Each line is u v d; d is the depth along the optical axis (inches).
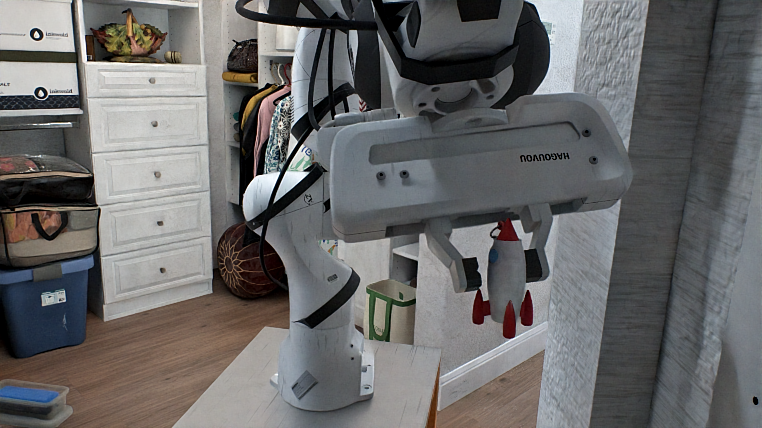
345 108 35.70
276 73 134.35
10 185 96.20
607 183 15.21
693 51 16.88
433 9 13.97
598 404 19.60
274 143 120.06
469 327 95.35
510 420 91.31
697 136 17.41
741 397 14.05
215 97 142.40
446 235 14.90
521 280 14.23
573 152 15.54
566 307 22.06
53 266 101.47
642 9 16.84
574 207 16.17
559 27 96.23
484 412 93.16
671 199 17.95
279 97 122.17
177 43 128.87
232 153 147.84
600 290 19.17
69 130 117.50
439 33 14.68
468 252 90.87
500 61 15.58
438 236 14.74
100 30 116.53
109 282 117.95
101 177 112.78
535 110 15.71
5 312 100.89
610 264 18.49
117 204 116.07
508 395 98.22
